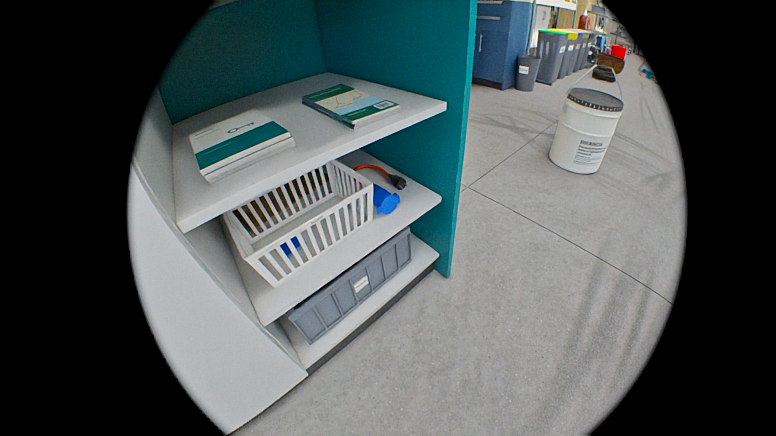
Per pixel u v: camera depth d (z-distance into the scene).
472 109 2.217
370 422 0.602
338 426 0.594
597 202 1.200
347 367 0.711
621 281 0.856
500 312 0.816
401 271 0.831
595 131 1.225
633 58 5.521
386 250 0.707
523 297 0.850
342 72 0.801
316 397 0.649
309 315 0.601
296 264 0.551
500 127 1.904
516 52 2.481
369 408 0.628
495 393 0.637
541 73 2.862
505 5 2.128
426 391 0.655
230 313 0.371
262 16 0.645
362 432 0.584
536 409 0.594
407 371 0.697
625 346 0.678
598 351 0.684
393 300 0.841
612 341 0.699
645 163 1.468
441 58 0.498
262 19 0.649
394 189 0.751
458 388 0.655
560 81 2.954
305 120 0.507
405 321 0.813
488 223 1.131
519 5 2.149
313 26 0.760
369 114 0.458
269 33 0.682
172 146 0.488
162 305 0.282
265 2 0.629
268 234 0.627
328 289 0.602
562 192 1.273
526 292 0.863
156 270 0.262
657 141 1.722
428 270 0.931
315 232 0.624
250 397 0.490
